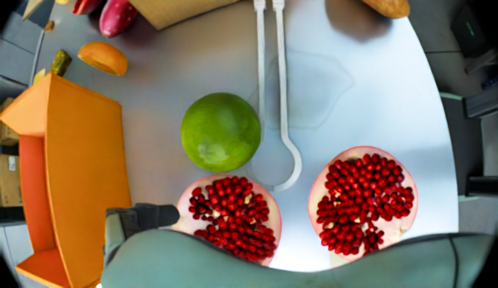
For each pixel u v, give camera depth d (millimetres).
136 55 290
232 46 267
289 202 237
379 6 210
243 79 260
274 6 249
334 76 243
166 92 274
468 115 702
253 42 263
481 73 933
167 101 272
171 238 51
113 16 256
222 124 182
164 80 277
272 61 257
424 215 207
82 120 206
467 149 711
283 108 242
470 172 696
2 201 1002
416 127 220
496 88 484
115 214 89
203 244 52
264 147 247
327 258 222
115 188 242
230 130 183
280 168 242
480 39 737
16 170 1206
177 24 285
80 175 191
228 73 263
